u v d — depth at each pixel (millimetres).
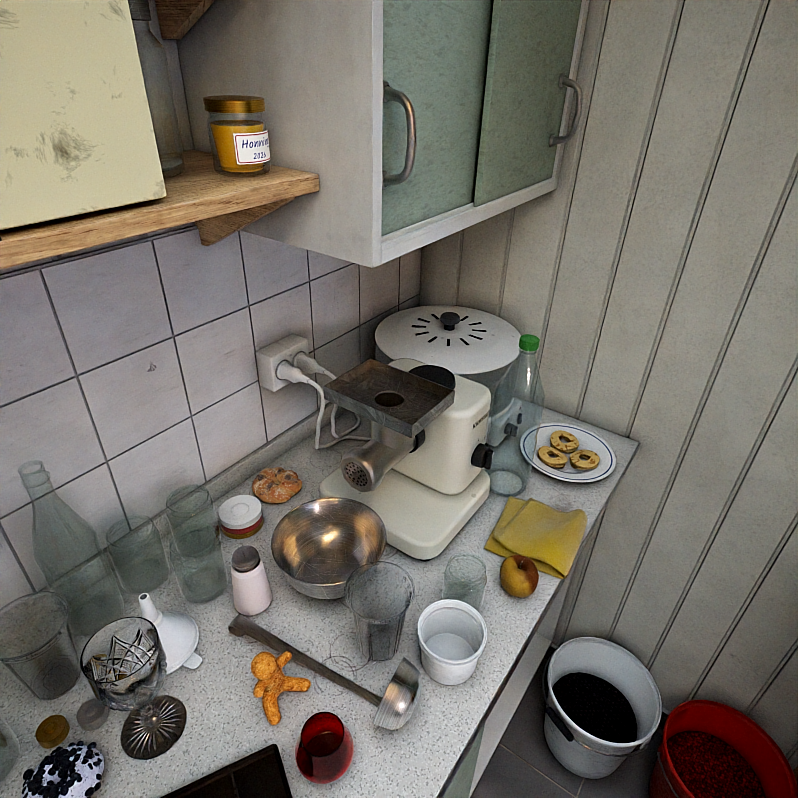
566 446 1173
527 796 1423
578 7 909
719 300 1010
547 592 881
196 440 953
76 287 696
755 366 1024
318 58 591
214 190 571
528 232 1167
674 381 1124
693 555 1276
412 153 633
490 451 949
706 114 901
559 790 1437
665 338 1097
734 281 983
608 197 1044
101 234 472
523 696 1641
